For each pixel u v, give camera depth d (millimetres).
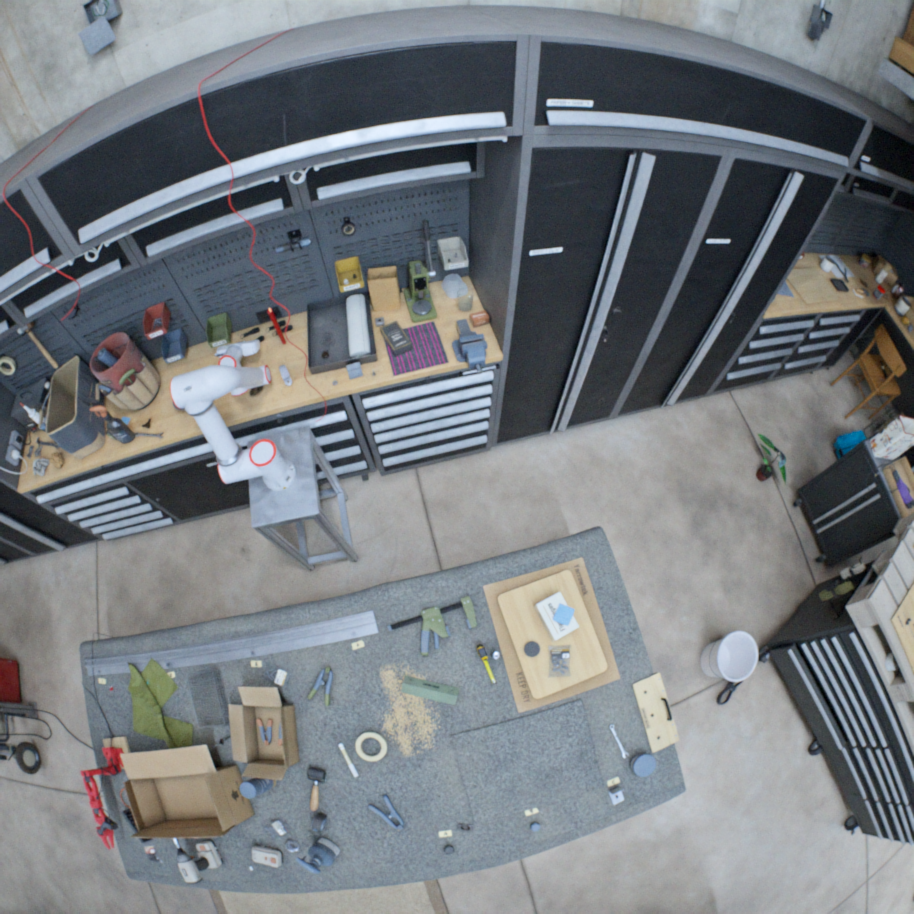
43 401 1777
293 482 1893
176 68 915
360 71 808
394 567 2545
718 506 2622
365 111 913
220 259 1706
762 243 1583
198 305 1880
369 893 1693
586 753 1399
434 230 1901
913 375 2489
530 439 2867
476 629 1633
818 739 1714
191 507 2495
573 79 909
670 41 889
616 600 1655
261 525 1815
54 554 2573
